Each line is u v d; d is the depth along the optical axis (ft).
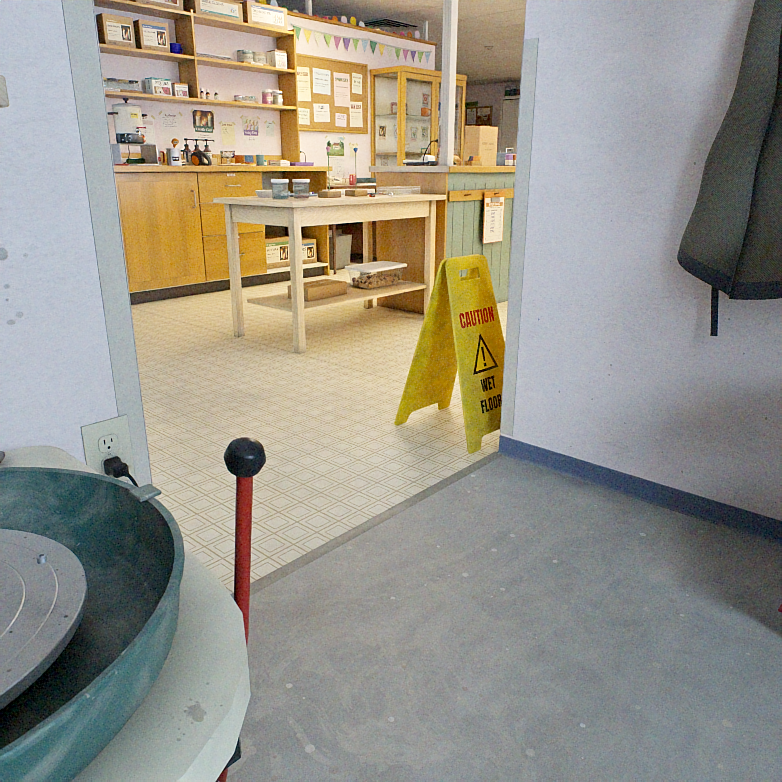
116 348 3.664
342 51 19.805
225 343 11.550
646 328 5.737
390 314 13.843
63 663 1.788
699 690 3.897
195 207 15.060
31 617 1.742
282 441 7.427
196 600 2.080
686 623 4.470
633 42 5.271
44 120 3.163
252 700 3.820
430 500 6.116
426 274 13.055
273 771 3.371
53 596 1.827
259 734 3.591
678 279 5.462
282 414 8.238
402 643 4.278
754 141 4.716
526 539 5.476
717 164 4.892
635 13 5.211
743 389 5.321
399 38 21.409
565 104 5.758
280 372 9.923
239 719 1.758
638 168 5.471
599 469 6.354
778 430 5.217
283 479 6.523
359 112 20.749
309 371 9.973
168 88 15.581
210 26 16.563
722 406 5.461
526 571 5.043
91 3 3.199
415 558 5.208
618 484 6.255
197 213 15.249
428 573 5.016
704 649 4.229
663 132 5.276
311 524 5.702
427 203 12.562
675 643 4.282
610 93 5.482
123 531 2.292
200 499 6.129
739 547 5.365
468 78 37.079
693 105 5.087
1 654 1.610
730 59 4.852
